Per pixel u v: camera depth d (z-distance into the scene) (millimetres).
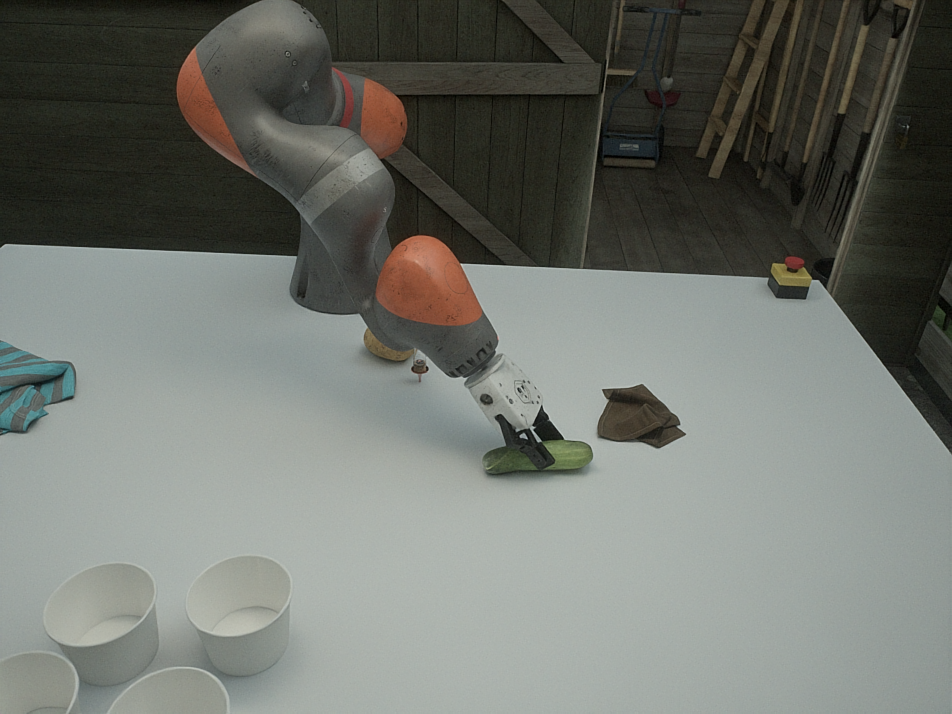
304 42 1026
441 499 1135
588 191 2580
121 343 1455
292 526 1077
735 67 4639
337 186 1040
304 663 895
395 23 2200
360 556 1036
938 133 2463
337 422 1279
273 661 887
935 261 2699
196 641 913
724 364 1478
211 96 1025
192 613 865
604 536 1086
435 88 2295
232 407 1302
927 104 2417
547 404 1346
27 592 961
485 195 2525
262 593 940
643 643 937
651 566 1042
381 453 1217
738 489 1179
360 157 1056
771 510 1143
